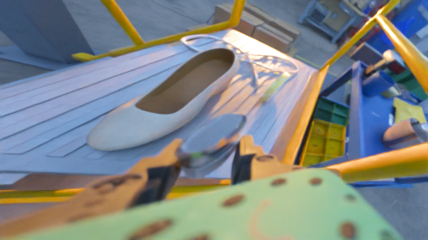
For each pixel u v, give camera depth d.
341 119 0.779
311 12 2.345
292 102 0.442
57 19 0.503
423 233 1.200
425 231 1.227
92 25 0.750
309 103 0.443
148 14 0.967
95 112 0.205
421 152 0.095
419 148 0.099
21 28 0.480
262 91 0.398
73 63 0.621
